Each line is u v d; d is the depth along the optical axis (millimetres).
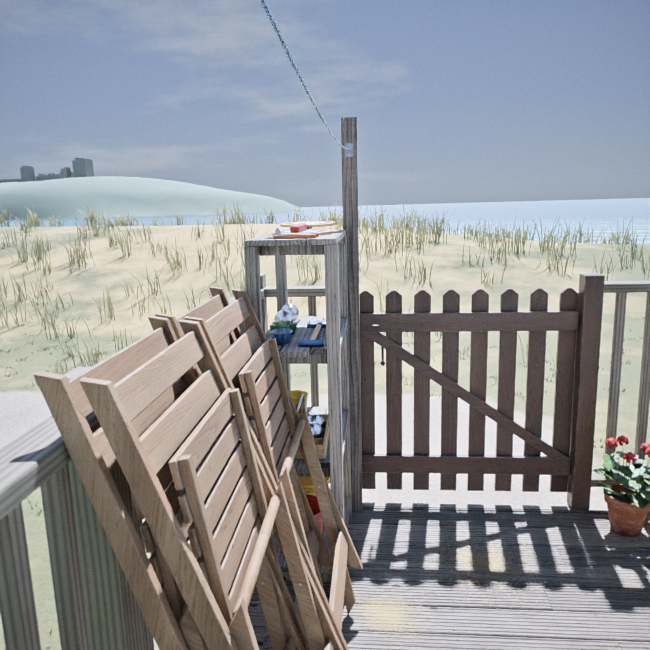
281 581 1412
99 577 1060
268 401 1560
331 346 1782
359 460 2485
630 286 2299
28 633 813
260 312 1791
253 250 1746
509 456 2520
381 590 2010
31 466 784
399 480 2599
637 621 1831
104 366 985
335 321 1766
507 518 2448
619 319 2352
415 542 2289
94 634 1084
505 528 2374
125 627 1077
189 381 1290
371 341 2488
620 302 2339
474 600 1948
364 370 2515
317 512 2131
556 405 2473
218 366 1295
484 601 1940
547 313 2380
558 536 2309
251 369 1450
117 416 842
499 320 2403
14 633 806
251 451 1255
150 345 1179
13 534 782
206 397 1196
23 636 805
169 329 1271
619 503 2255
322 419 2110
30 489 777
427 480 2588
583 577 2051
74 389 881
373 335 2462
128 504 1093
